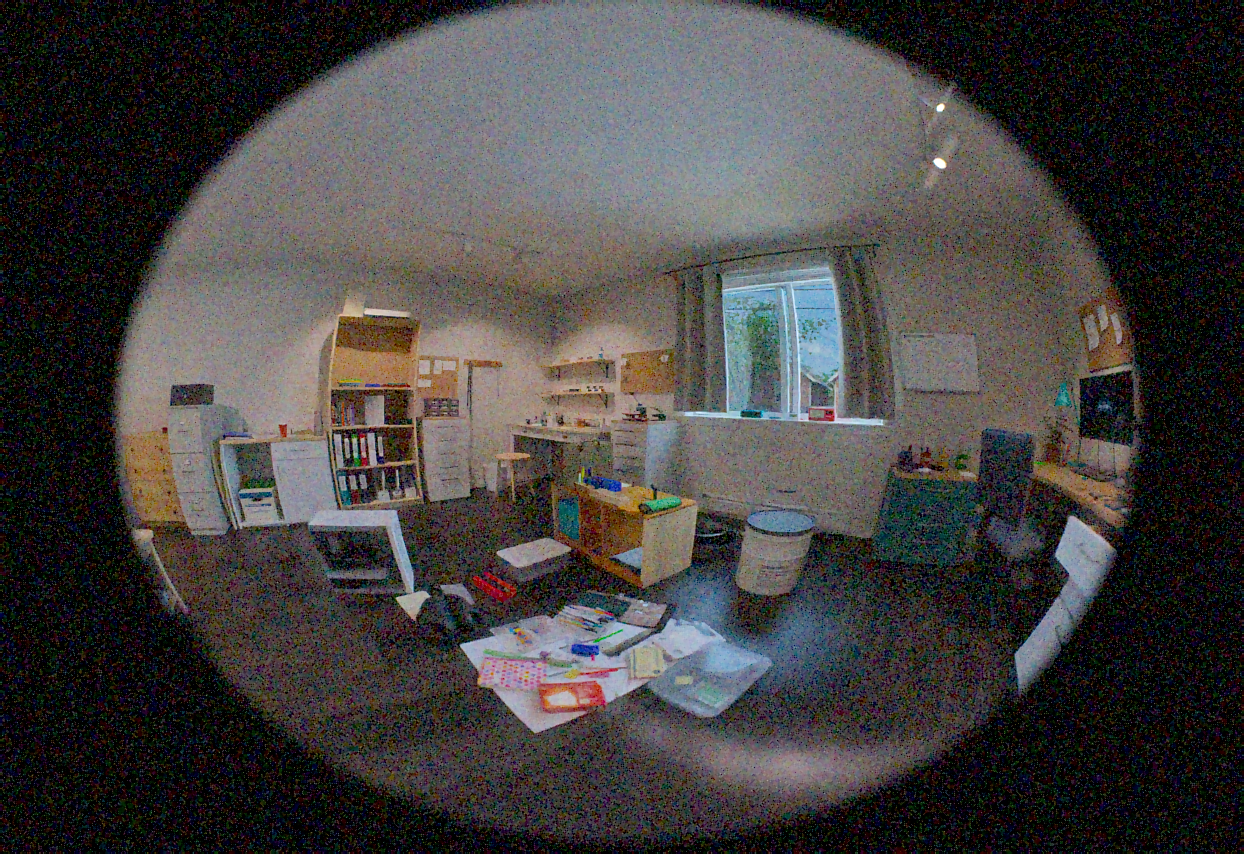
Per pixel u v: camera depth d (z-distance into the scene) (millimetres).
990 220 632
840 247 1608
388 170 852
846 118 492
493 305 3046
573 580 1422
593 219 1807
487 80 409
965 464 1185
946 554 1034
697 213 1679
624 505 1507
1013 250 695
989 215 596
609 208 1660
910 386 1515
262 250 973
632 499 1610
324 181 684
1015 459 512
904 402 1557
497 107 611
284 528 1235
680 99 627
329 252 1501
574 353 3444
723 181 1271
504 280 2916
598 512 1800
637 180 1331
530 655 804
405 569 1065
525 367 3432
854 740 225
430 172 999
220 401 1052
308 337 1688
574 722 487
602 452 1990
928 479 1183
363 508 1945
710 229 1888
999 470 614
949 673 301
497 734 381
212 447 840
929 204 857
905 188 827
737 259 2124
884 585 1064
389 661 572
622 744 399
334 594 836
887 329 1513
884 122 404
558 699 555
